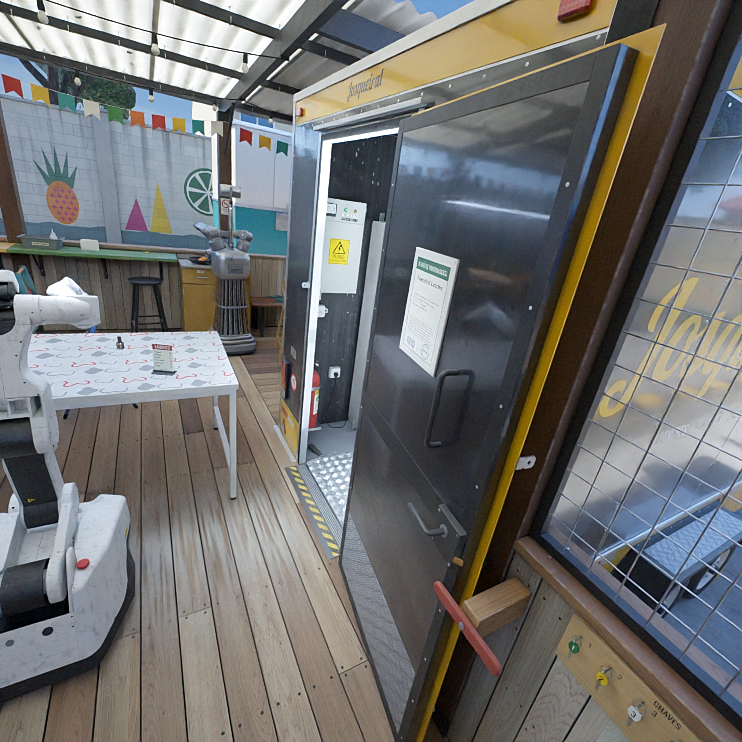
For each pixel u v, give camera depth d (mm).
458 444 995
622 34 737
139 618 1681
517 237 787
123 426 2929
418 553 1211
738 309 1558
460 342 979
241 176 6370
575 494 1523
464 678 1311
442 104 1116
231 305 4296
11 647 1307
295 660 1615
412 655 1262
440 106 1045
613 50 588
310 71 3465
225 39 2961
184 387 1970
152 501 2294
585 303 845
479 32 1057
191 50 3302
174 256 4471
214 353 2420
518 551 1052
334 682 1560
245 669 1559
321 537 2219
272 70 2873
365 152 2603
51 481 1520
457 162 978
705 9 633
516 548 1057
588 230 683
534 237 744
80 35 3272
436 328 1071
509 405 818
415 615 1237
